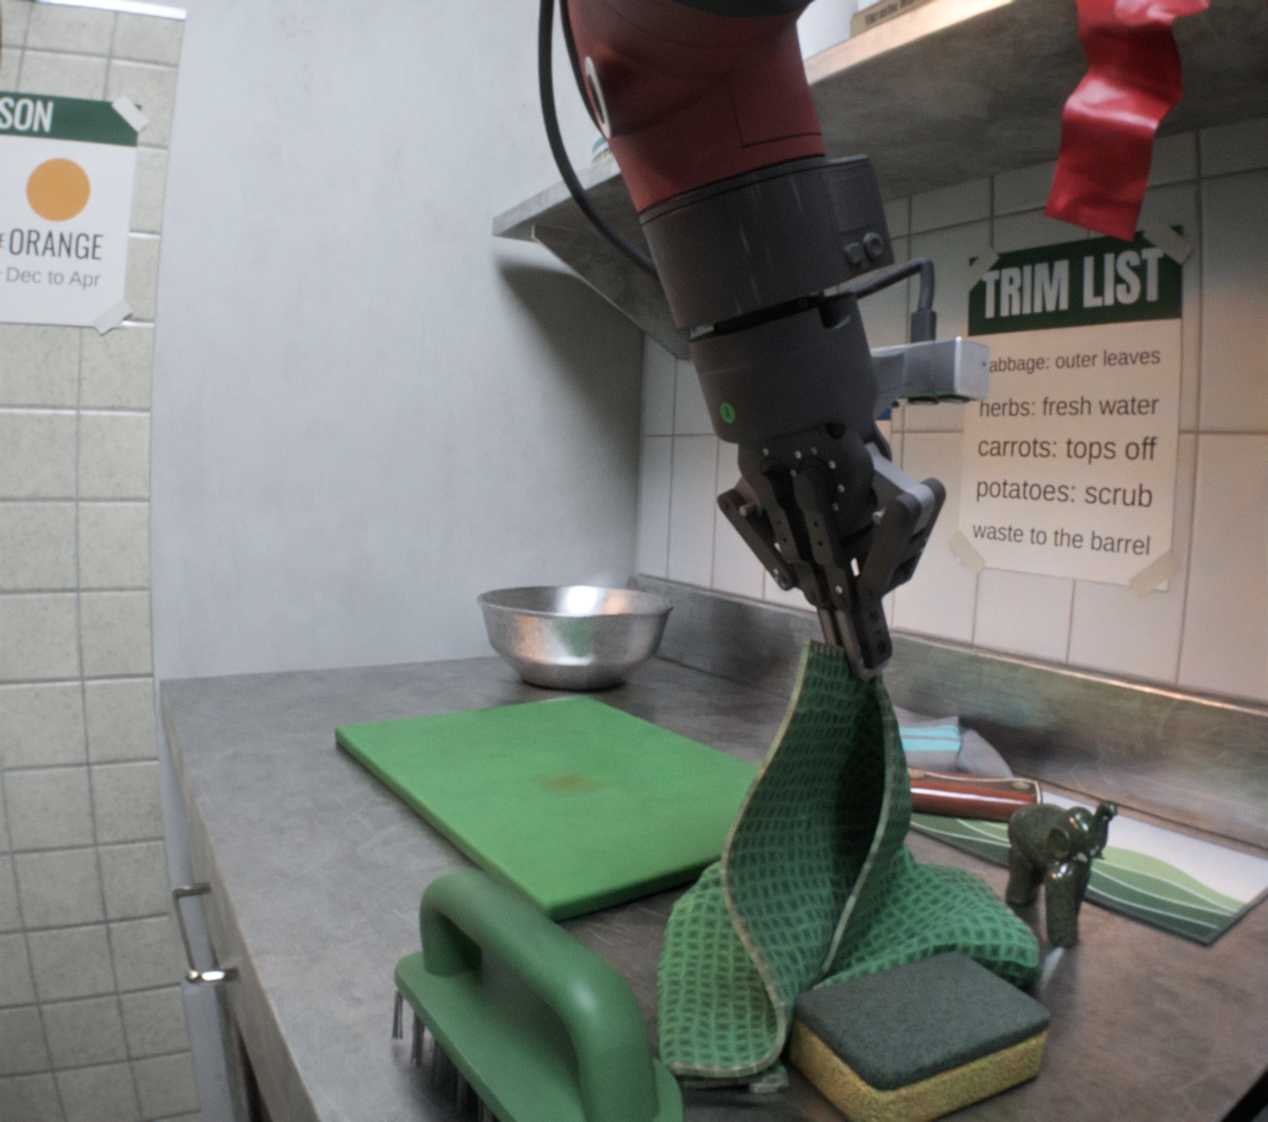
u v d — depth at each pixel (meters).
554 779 0.665
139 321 0.901
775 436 0.360
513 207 1.032
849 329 0.353
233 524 0.986
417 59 1.046
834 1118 0.315
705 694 1.006
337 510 1.054
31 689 0.867
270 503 1.008
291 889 0.484
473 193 1.110
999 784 0.642
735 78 0.302
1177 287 0.632
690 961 0.415
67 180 0.836
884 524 0.356
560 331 1.199
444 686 0.989
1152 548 0.659
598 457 1.251
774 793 0.396
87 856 0.909
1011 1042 0.322
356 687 0.961
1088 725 0.687
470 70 1.087
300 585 1.037
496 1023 0.319
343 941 0.433
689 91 0.303
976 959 0.390
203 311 0.943
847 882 0.438
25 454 0.847
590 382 1.233
